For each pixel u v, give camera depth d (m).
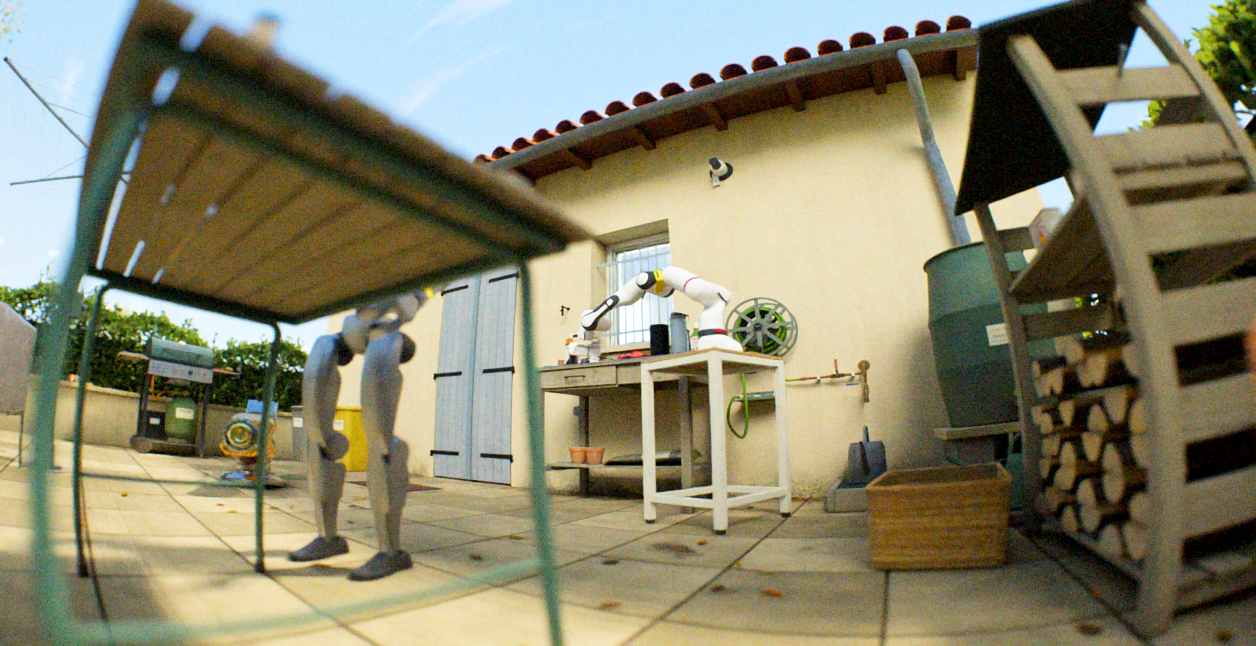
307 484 2.489
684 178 3.177
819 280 2.563
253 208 0.501
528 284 0.613
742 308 2.753
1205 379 0.446
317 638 0.569
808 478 2.324
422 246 0.660
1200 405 0.358
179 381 2.982
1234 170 0.348
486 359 3.665
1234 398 0.323
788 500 1.841
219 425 3.616
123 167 0.217
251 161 0.402
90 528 0.733
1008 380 1.437
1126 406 0.529
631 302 2.443
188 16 0.204
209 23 0.219
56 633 0.102
